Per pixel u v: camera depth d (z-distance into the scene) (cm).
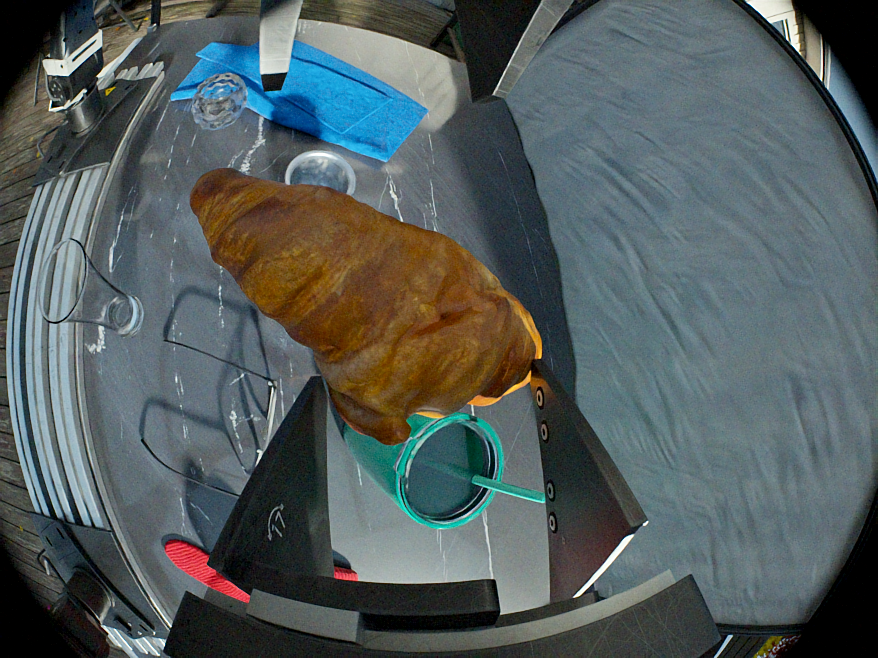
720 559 21.5
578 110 48.0
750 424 24.8
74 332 14.9
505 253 52.1
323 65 38.0
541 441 9.5
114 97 13.2
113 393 18.5
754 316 25.6
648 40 27.3
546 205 61.5
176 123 24.4
